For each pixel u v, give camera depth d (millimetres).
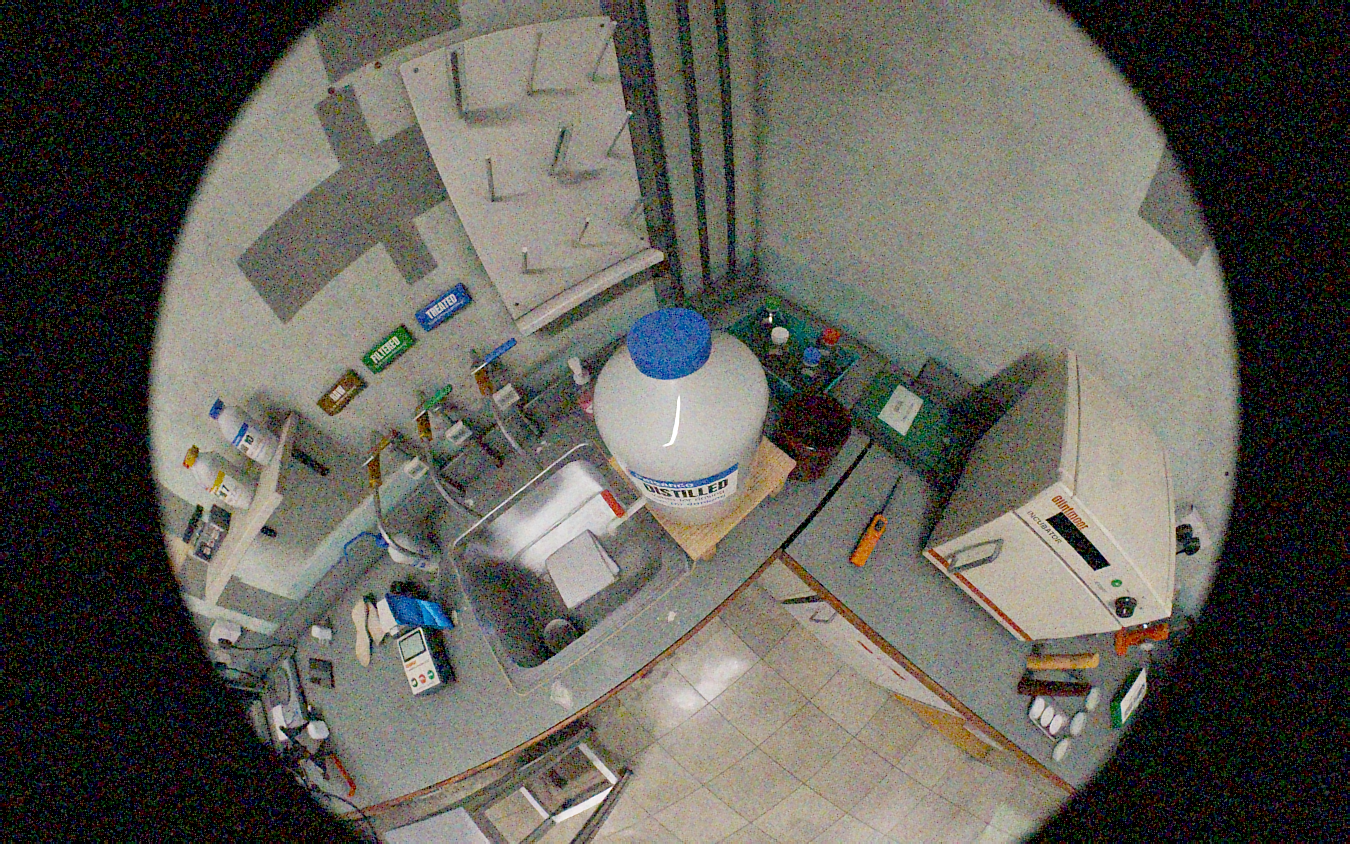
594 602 664
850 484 600
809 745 800
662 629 474
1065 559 211
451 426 542
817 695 937
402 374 435
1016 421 410
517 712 369
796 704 927
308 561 367
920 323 644
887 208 532
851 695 909
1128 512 149
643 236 625
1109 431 215
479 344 529
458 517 615
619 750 839
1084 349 320
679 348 283
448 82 204
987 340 515
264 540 254
